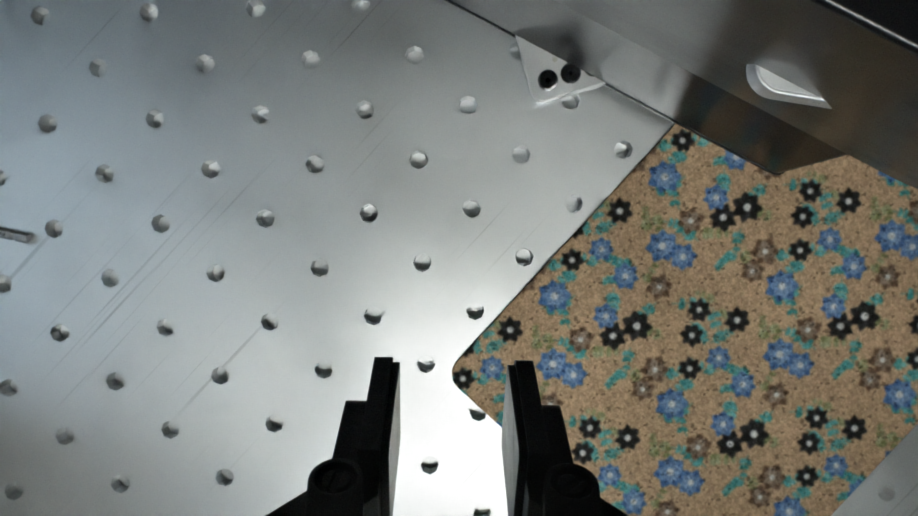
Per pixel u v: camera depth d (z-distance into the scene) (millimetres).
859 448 482
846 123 243
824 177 475
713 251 475
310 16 467
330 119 470
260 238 472
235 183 470
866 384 480
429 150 472
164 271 471
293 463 477
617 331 476
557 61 460
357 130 471
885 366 480
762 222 475
